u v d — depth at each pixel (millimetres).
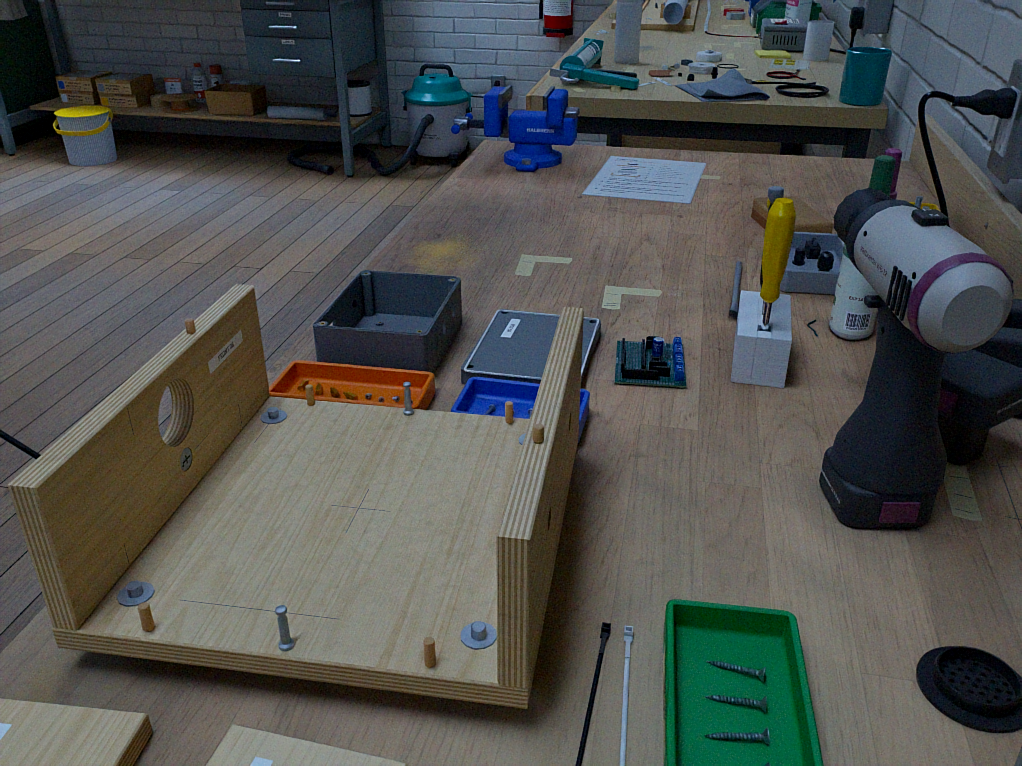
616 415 721
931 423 564
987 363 648
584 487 634
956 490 631
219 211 4034
